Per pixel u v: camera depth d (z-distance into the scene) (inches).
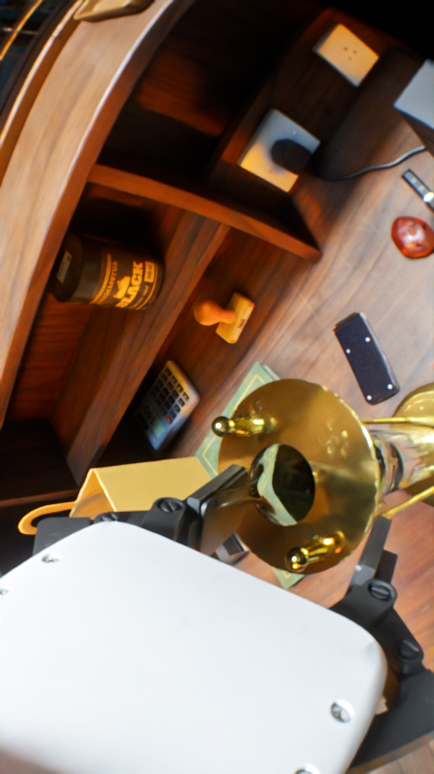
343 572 17.85
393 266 13.54
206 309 18.86
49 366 22.71
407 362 14.11
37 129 10.43
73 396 23.23
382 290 14.27
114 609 3.80
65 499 35.58
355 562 17.29
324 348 17.19
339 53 8.19
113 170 9.85
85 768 2.39
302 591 19.86
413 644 3.88
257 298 19.64
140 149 13.90
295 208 16.54
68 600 3.91
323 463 6.57
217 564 4.61
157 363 26.48
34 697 2.88
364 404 16.08
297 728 2.71
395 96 9.43
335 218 15.04
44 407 25.28
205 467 23.27
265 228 13.76
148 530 5.65
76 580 4.20
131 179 10.32
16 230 12.15
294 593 20.28
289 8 6.60
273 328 19.24
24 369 22.05
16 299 12.50
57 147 9.48
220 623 3.69
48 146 9.91
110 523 5.31
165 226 15.42
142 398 28.41
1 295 13.61
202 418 24.15
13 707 2.78
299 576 18.95
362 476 6.00
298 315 17.94
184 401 24.39
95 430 21.77
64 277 15.00
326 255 15.98
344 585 17.85
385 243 13.50
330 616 3.87
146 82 10.96
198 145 14.48
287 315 18.44
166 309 16.23
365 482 5.97
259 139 12.74
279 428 7.20
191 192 11.61
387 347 14.71
